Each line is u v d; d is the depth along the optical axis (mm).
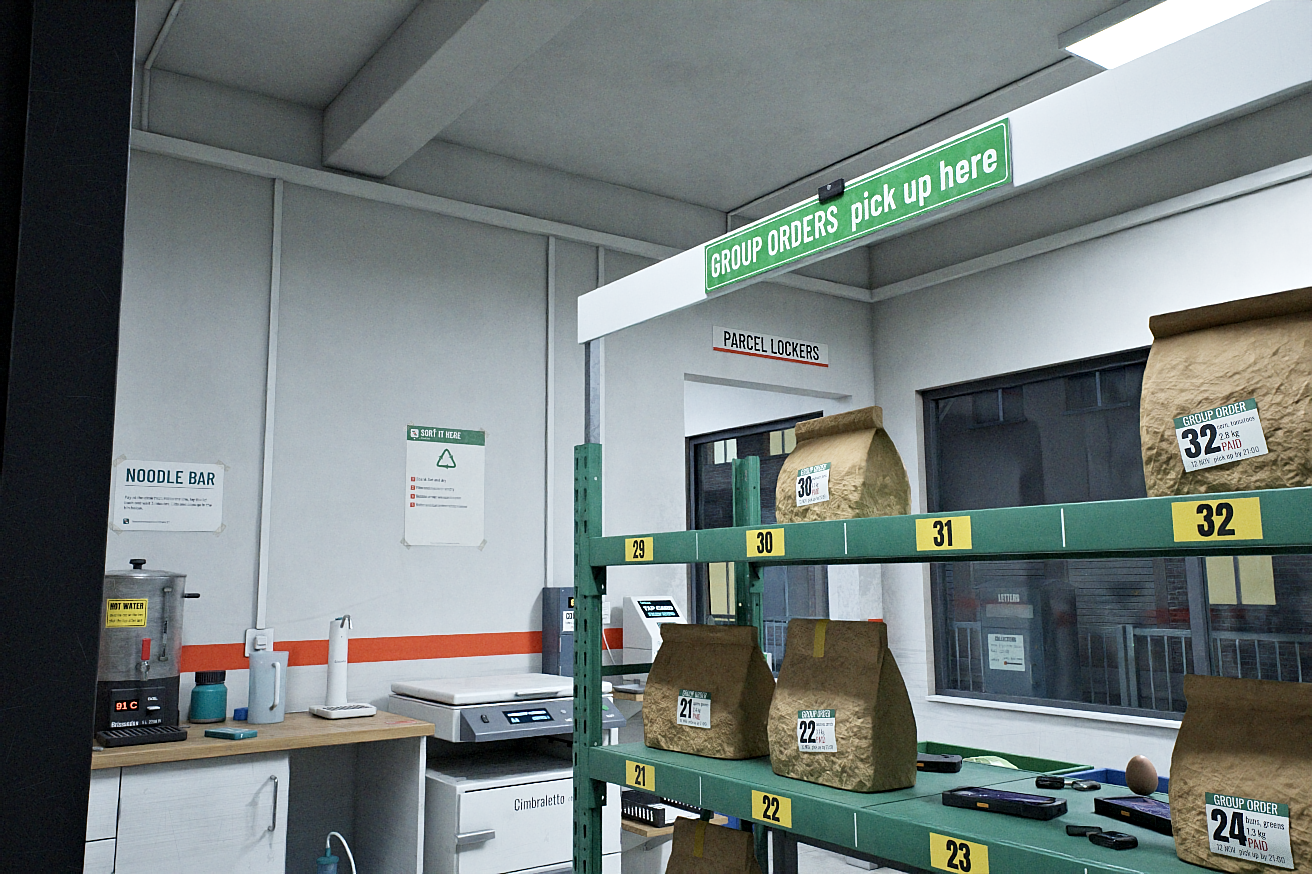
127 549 3185
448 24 2836
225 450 3377
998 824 1382
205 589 3296
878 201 1516
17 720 499
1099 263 4221
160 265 3330
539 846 3187
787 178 4334
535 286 4108
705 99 3622
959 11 3086
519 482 3969
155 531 3234
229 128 3502
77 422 527
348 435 3612
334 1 3008
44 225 528
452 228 3930
